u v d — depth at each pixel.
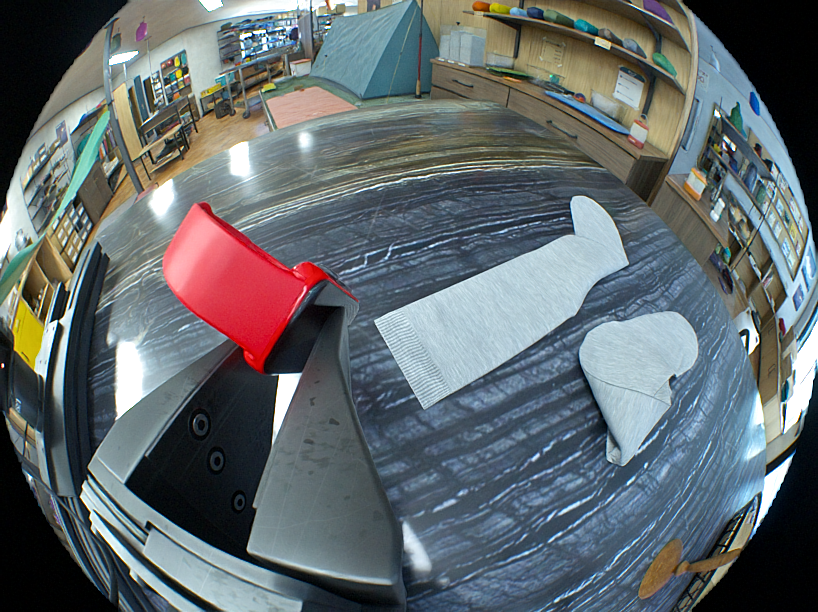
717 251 0.862
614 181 0.315
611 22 0.409
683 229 0.549
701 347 0.163
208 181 0.288
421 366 0.159
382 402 0.149
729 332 0.171
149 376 0.145
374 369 0.160
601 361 0.159
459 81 1.122
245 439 0.069
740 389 0.126
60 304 0.147
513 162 0.301
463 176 0.272
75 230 1.354
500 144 0.331
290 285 0.066
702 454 0.105
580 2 0.436
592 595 0.067
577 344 0.169
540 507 0.114
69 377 0.098
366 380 0.156
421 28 1.119
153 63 1.712
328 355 0.066
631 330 0.172
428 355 0.162
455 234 0.221
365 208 0.237
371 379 0.156
